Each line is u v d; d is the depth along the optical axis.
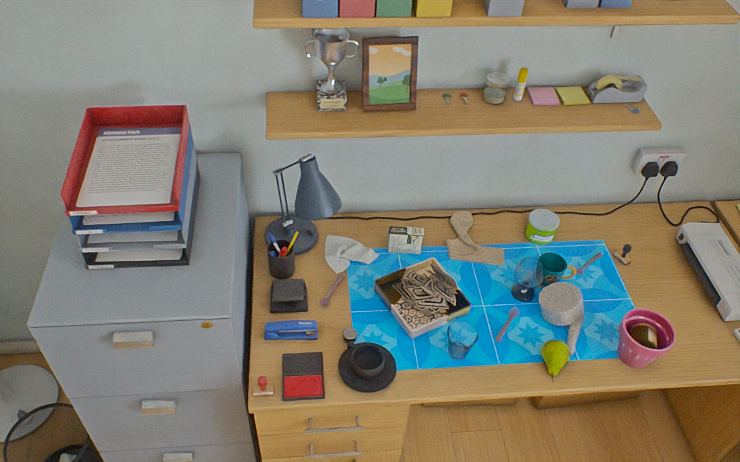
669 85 1.981
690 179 2.280
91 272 1.642
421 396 1.743
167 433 1.952
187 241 1.658
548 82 1.933
